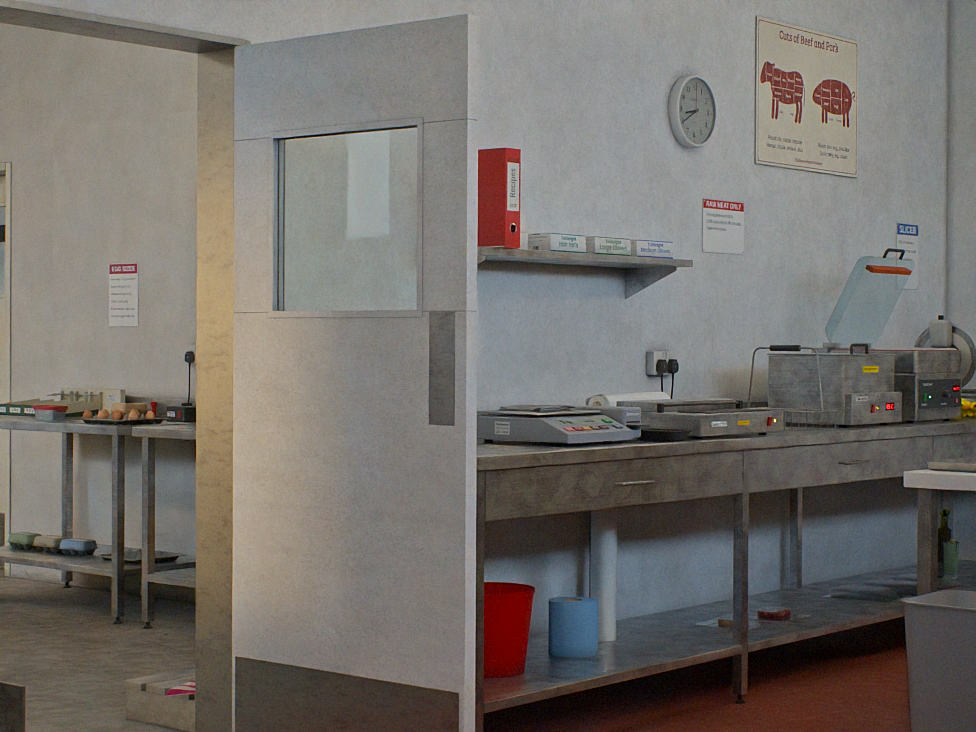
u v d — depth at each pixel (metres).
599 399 6.483
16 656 7.204
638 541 7.058
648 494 5.906
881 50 8.461
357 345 5.142
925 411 7.492
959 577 8.176
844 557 8.253
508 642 5.682
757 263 7.679
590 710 6.211
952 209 8.953
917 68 8.728
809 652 7.391
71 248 9.277
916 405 7.437
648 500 5.907
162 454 8.842
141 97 8.928
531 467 5.454
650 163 7.091
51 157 9.376
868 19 8.367
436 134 4.953
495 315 6.401
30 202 9.489
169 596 8.814
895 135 8.571
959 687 4.295
